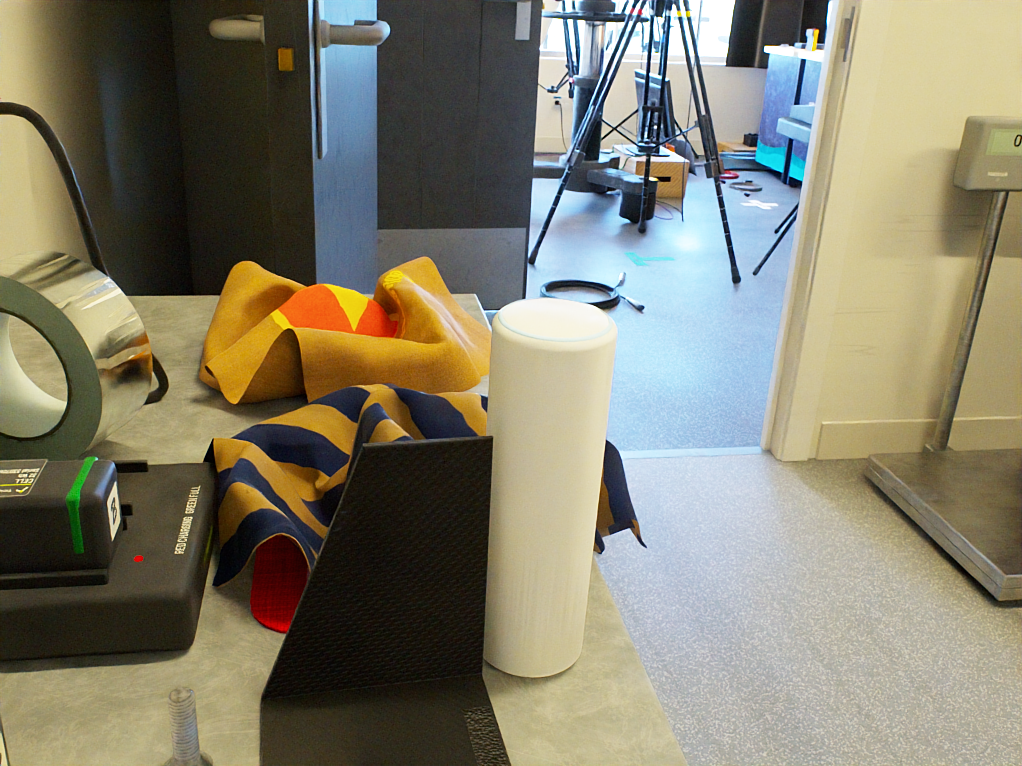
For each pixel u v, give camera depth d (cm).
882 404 242.0
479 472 38.0
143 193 152.2
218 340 70.3
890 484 221.2
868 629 179.8
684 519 213.7
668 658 169.5
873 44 204.9
